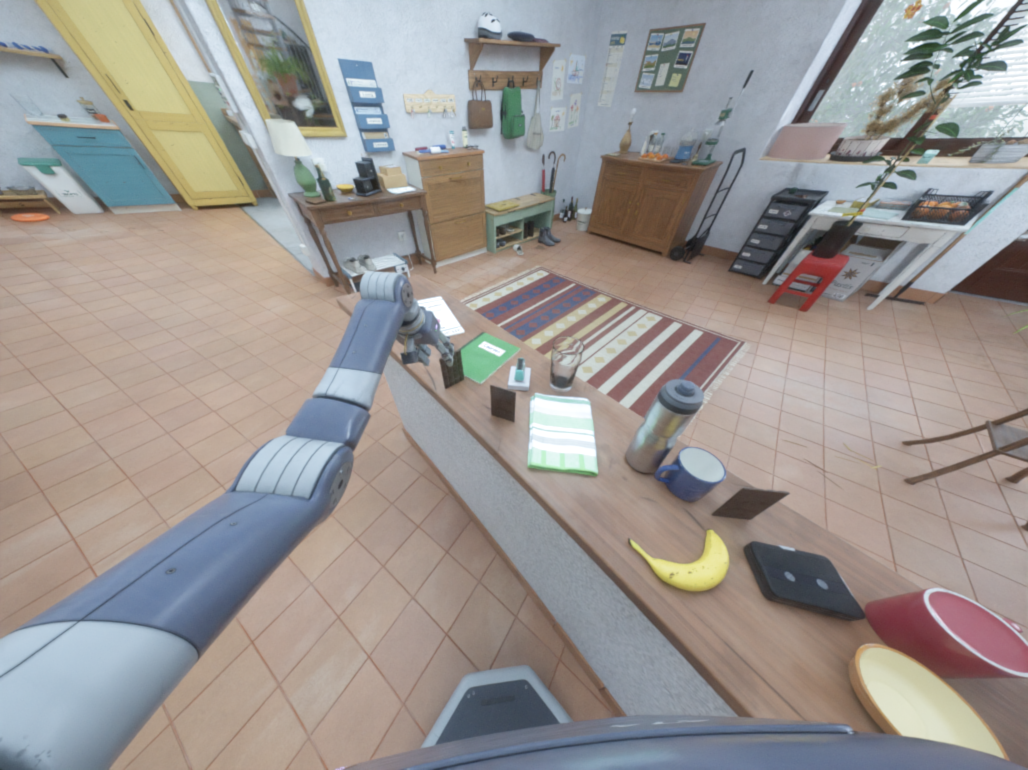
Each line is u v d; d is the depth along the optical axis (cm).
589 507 65.9
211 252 374.8
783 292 313.8
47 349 247.3
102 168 410.5
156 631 20.4
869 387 237.5
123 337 259.7
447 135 339.5
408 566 144.5
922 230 276.2
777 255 365.5
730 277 365.6
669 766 7.9
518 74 359.2
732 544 62.3
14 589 144.8
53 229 387.7
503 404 78.4
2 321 268.1
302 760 109.9
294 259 375.3
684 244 426.6
